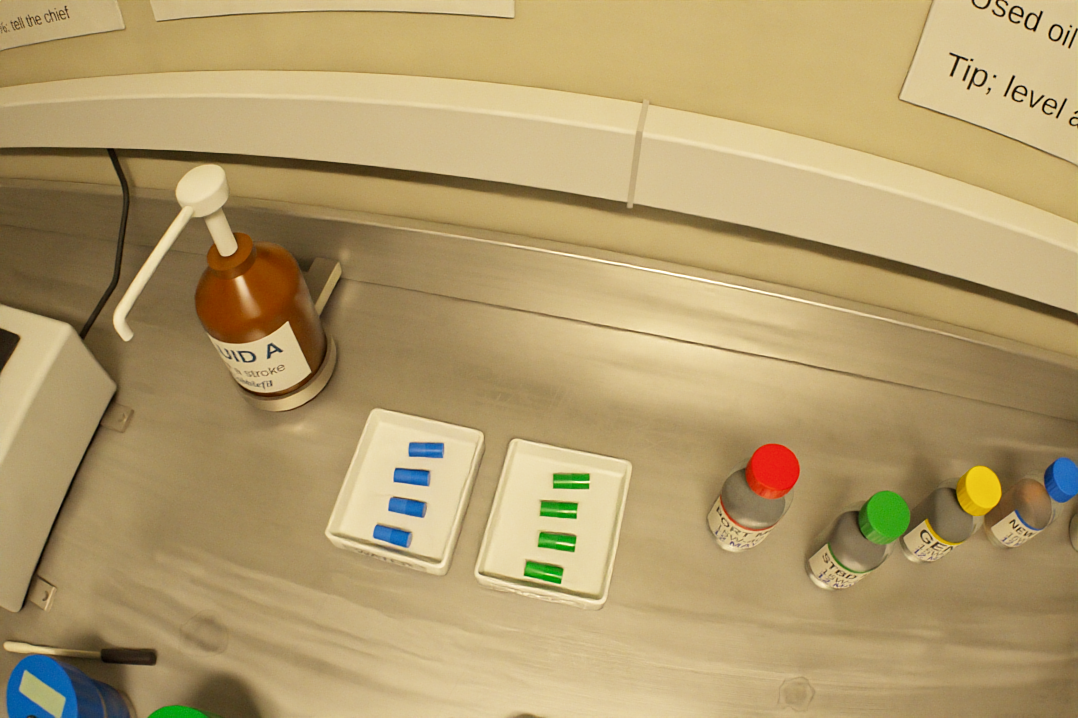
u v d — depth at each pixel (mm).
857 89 360
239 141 457
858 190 382
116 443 501
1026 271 388
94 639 401
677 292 527
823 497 494
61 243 641
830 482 501
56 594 416
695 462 511
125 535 454
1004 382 514
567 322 584
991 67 311
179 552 451
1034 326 471
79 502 466
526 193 498
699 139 389
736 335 553
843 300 503
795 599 448
